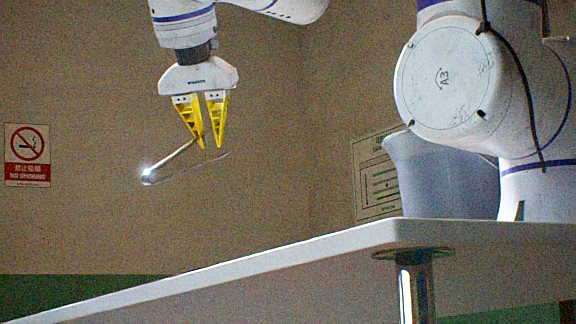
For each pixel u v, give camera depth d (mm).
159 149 6218
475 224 1297
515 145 1589
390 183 5889
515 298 2101
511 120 1531
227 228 6318
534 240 1330
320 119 6502
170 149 6247
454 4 1546
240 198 6384
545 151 1646
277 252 1457
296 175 6566
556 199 1641
